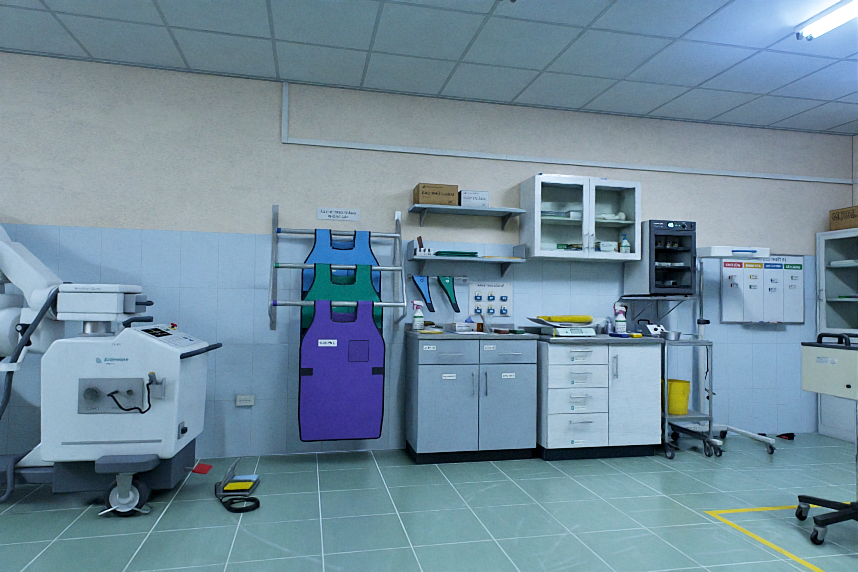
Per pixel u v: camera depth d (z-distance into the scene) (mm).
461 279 4270
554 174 4243
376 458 3865
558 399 3826
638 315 4500
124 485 2785
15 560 2340
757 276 4843
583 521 2807
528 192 4219
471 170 4313
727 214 4817
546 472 3606
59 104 3693
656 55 3505
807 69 3711
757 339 4848
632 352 3962
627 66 3673
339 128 4095
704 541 2605
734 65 3645
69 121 3703
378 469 3613
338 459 3829
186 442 3101
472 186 4312
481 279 4306
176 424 2904
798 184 4986
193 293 3840
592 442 3874
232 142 3925
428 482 3367
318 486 3273
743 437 4692
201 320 3847
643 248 4291
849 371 2611
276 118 3997
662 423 4552
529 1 2903
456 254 4016
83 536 2570
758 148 4904
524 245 4136
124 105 3778
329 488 3238
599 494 3209
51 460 2807
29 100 3655
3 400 2902
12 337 3062
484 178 4335
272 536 2576
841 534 2733
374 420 3689
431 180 4240
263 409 3922
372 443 4085
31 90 3660
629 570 2304
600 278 4533
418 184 3990
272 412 3934
